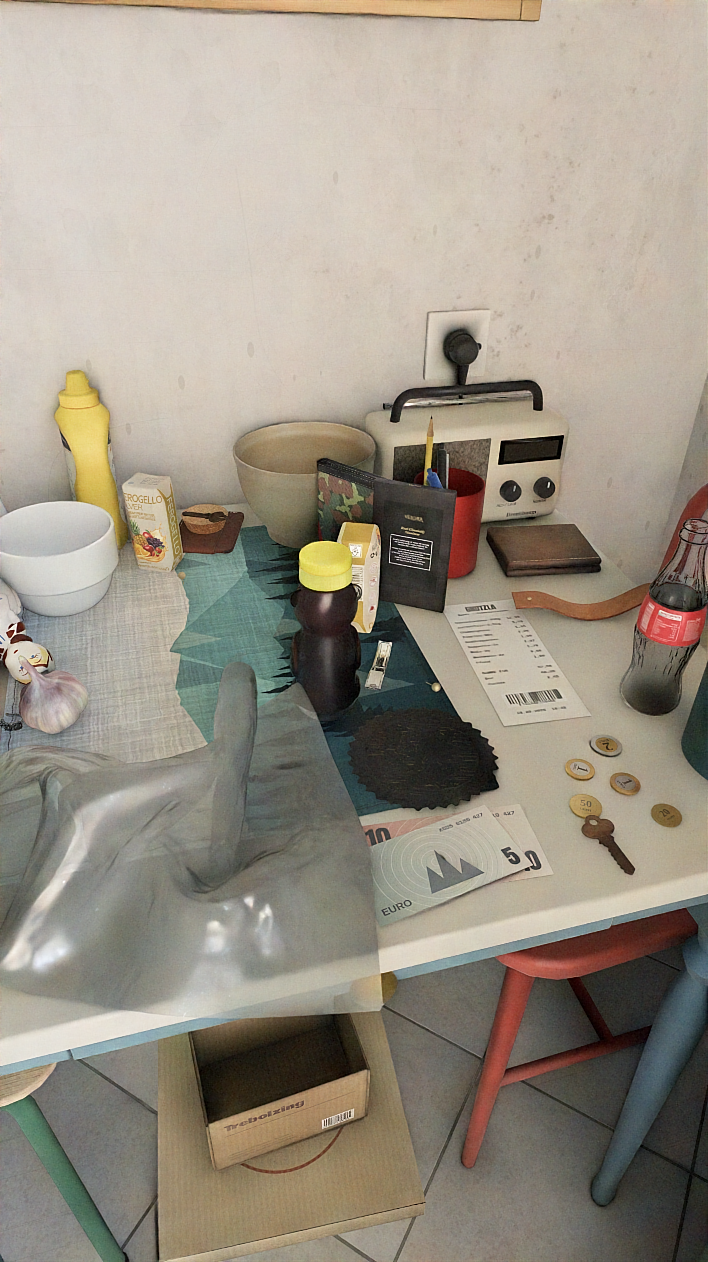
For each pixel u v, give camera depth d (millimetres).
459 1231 1027
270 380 967
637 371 1093
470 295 974
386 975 557
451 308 976
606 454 1154
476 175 900
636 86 892
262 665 751
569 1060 1031
